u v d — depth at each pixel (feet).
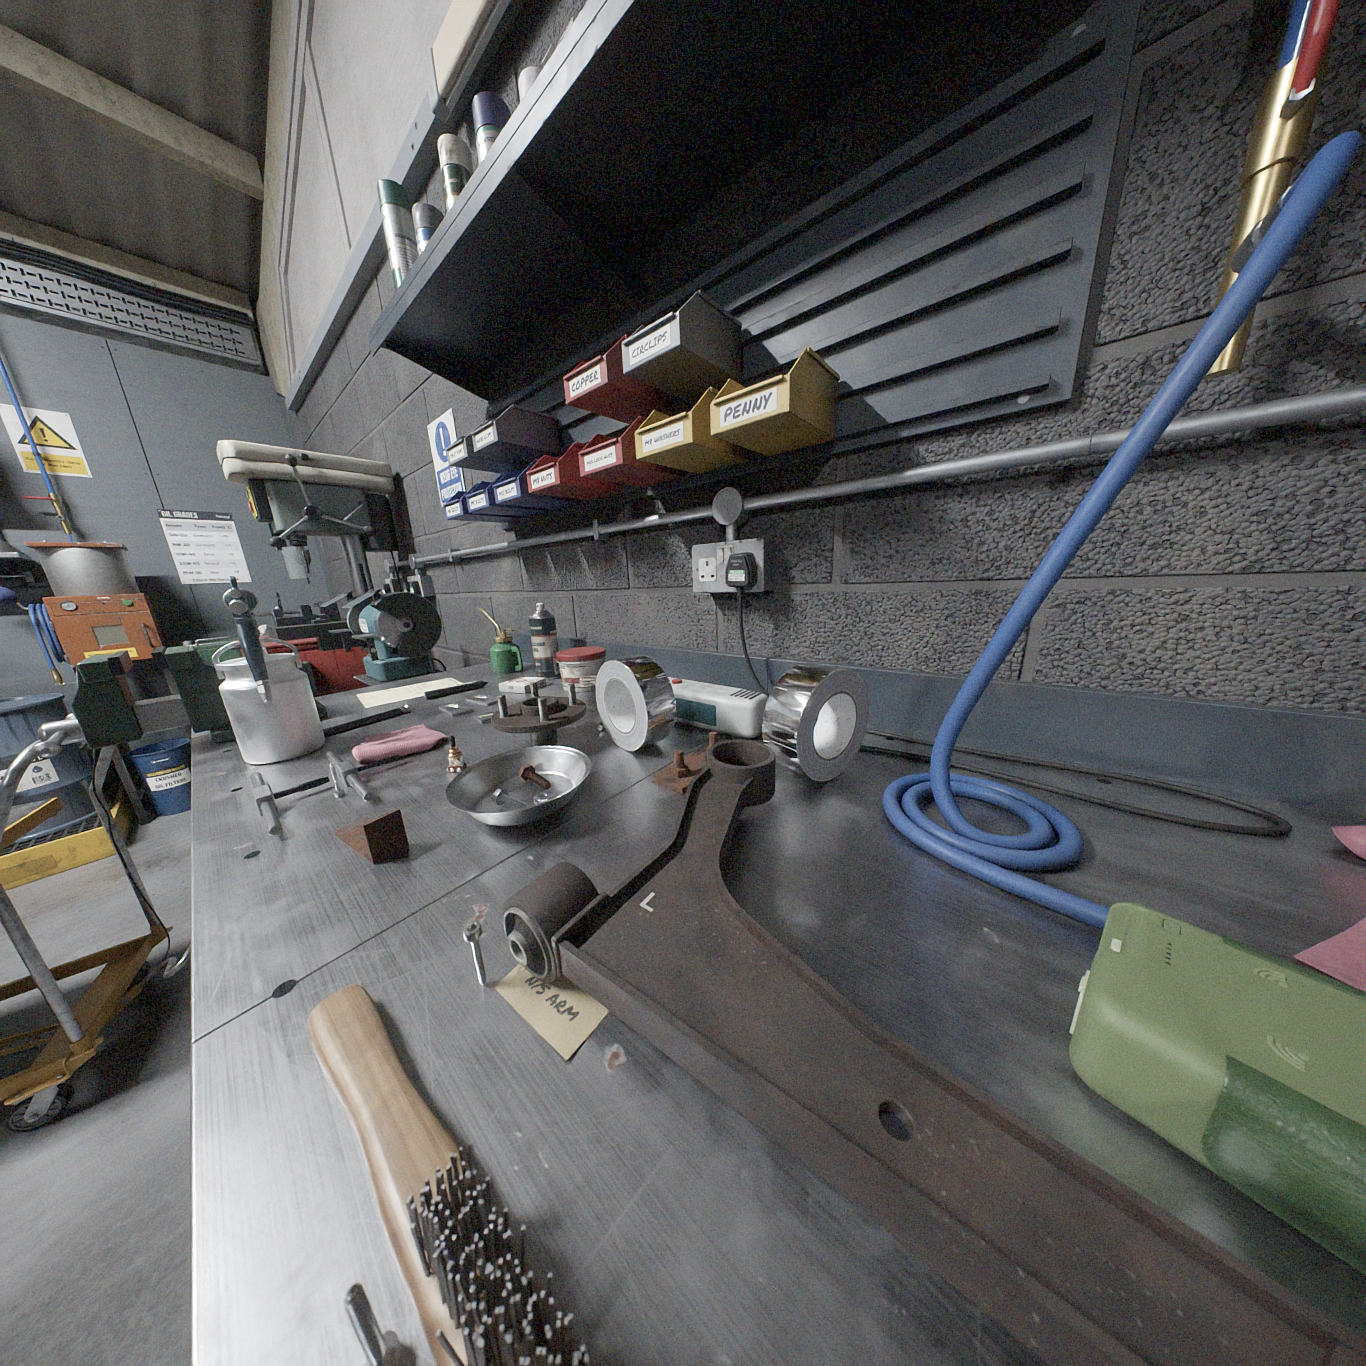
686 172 1.886
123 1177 2.706
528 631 4.109
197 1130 0.621
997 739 1.715
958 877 1.036
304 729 2.029
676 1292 0.459
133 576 6.867
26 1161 2.810
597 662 2.925
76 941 4.633
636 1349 0.426
